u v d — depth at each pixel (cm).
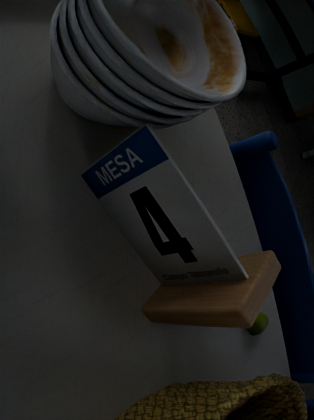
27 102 20.5
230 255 17.9
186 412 16.6
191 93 15.6
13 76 19.9
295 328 39.2
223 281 19.7
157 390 23.2
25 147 20.0
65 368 18.8
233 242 32.9
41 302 18.9
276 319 36.7
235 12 150.0
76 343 19.8
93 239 22.4
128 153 18.1
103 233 23.0
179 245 20.3
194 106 17.3
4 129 19.1
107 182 21.0
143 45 20.9
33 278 18.9
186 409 17.4
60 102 22.3
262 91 190.5
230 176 34.7
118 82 15.5
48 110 21.6
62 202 21.3
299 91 193.1
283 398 22.2
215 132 34.4
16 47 20.2
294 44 154.8
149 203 19.6
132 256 24.3
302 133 225.2
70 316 20.0
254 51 200.5
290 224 36.4
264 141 35.0
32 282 18.7
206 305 18.5
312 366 38.5
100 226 22.9
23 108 20.2
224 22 21.1
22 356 17.0
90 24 13.4
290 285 38.3
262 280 17.9
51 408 17.2
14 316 17.4
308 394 175.3
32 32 21.2
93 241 22.3
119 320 22.4
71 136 22.6
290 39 155.2
